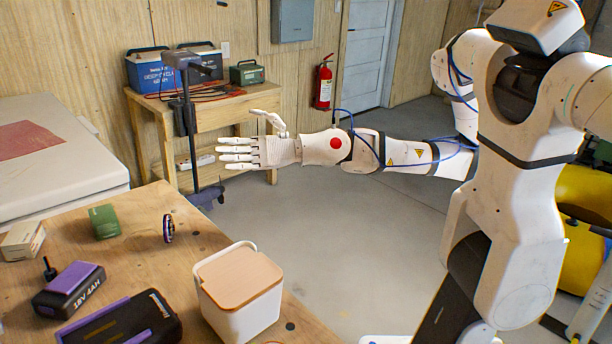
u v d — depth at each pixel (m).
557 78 0.528
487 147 0.700
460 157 0.907
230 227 2.378
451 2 4.582
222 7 2.576
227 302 0.600
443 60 0.802
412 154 0.891
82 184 1.192
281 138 0.865
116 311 0.658
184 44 2.388
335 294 1.931
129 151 2.503
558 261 0.705
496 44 0.658
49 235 0.901
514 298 0.734
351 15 3.669
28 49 1.929
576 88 0.499
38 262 0.821
